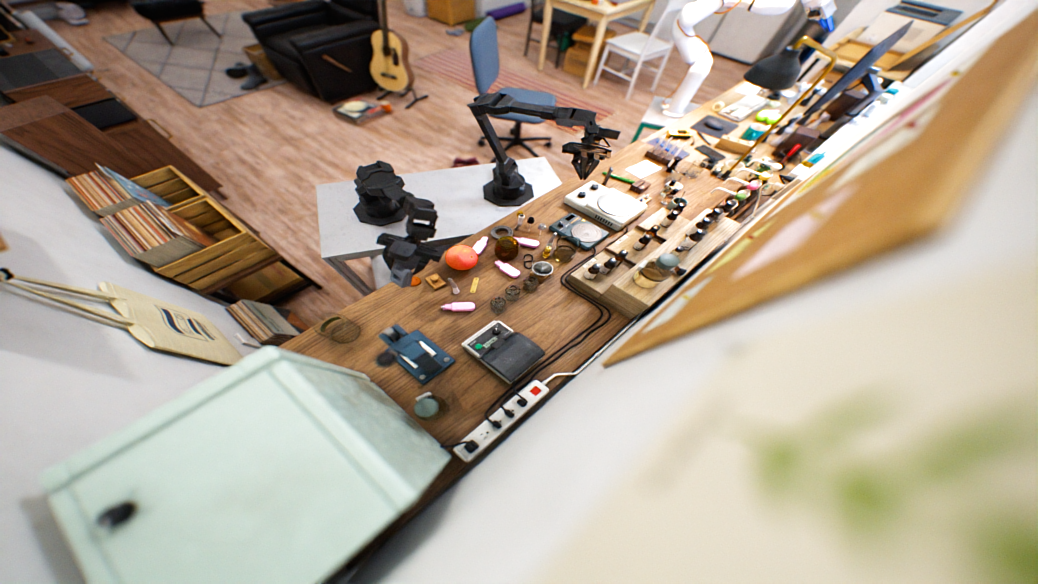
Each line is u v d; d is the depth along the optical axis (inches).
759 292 9.79
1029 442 2.45
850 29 92.45
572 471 9.57
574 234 43.56
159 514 14.55
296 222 88.54
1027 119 7.73
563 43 145.36
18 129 50.12
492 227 45.22
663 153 53.73
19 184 44.34
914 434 3.12
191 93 120.03
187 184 66.46
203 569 13.61
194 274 54.13
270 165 100.59
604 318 38.18
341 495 15.15
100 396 23.86
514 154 107.51
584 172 37.91
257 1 167.94
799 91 74.72
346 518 14.69
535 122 87.95
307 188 95.71
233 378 17.83
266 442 16.22
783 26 133.86
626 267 39.96
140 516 14.49
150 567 13.59
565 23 124.29
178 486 15.13
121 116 64.76
